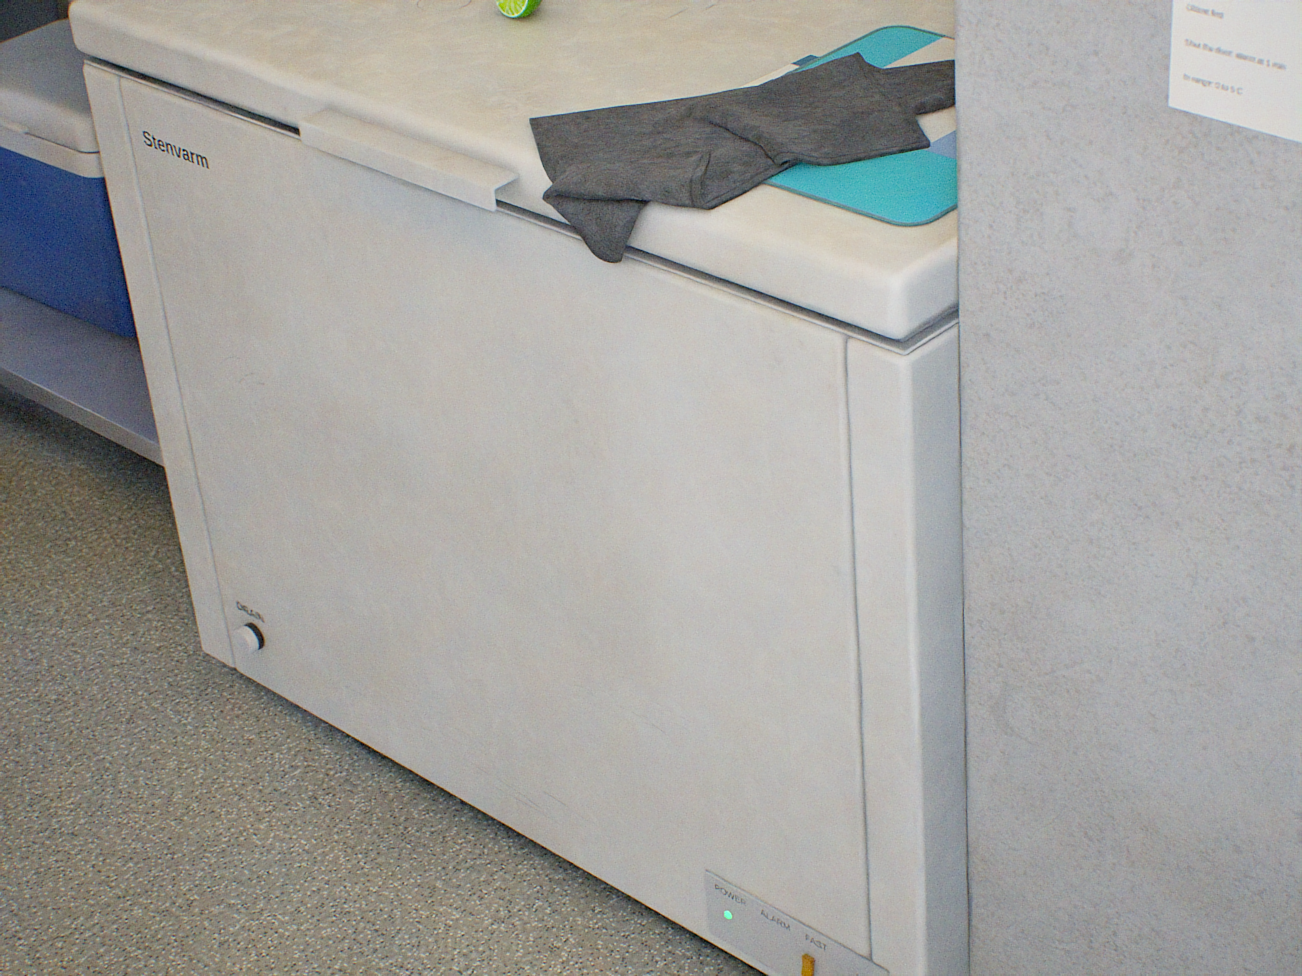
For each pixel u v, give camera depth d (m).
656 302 2.148
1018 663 1.993
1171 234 1.703
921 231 1.996
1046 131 1.741
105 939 2.660
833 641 2.177
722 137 2.149
